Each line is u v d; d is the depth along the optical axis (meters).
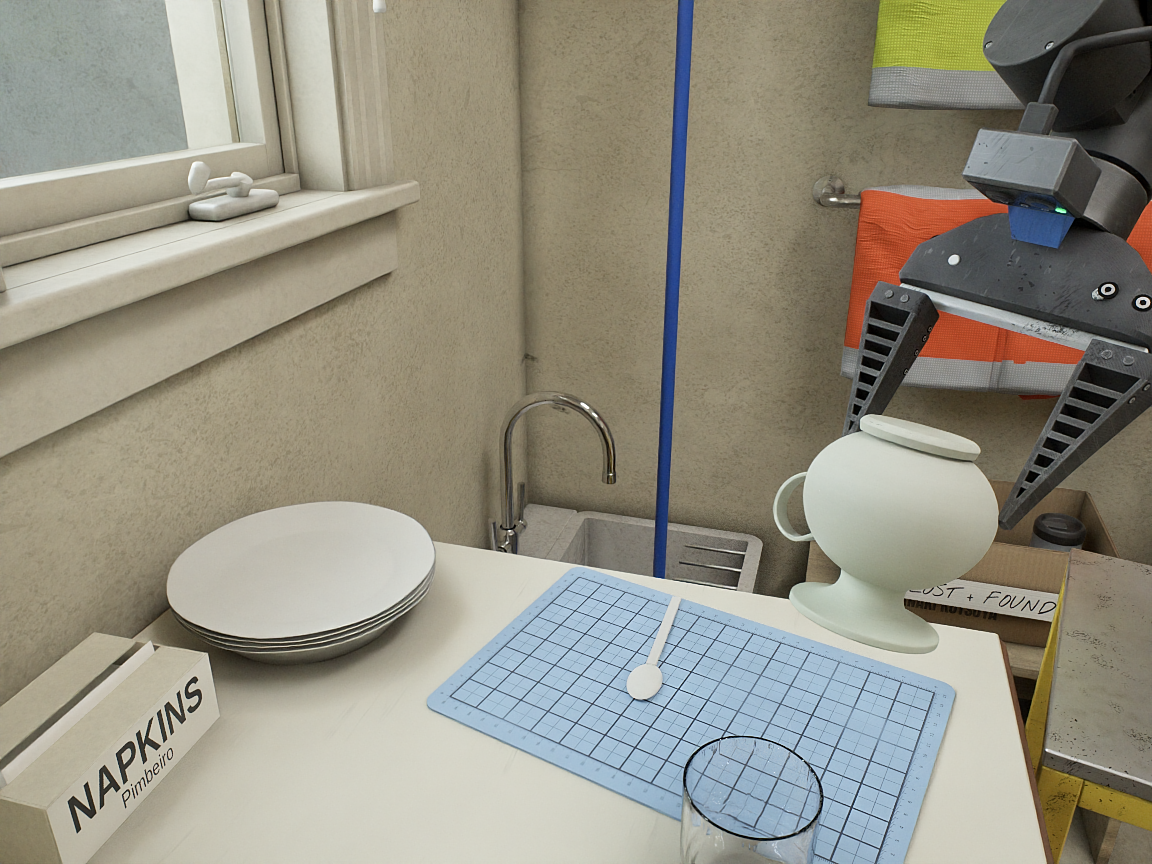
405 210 1.247
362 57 1.065
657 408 1.764
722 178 1.562
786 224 1.560
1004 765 0.653
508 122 1.572
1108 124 0.424
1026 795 0.627
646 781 0.635
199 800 0.622
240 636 0.701
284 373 1.017
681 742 0.671
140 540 0.830
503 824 0.603
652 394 1.756
